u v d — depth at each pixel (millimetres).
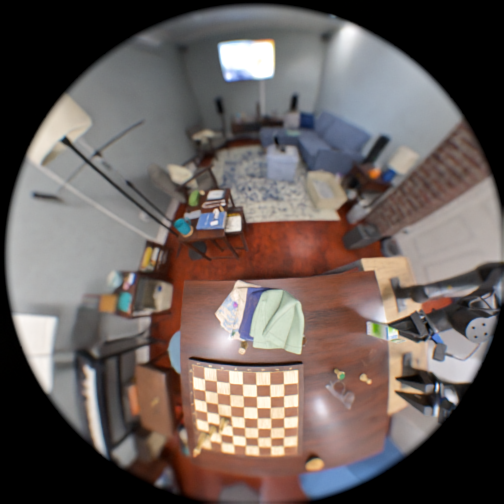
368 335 284
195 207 829
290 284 380
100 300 538
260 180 1695
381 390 195
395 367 261
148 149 955
